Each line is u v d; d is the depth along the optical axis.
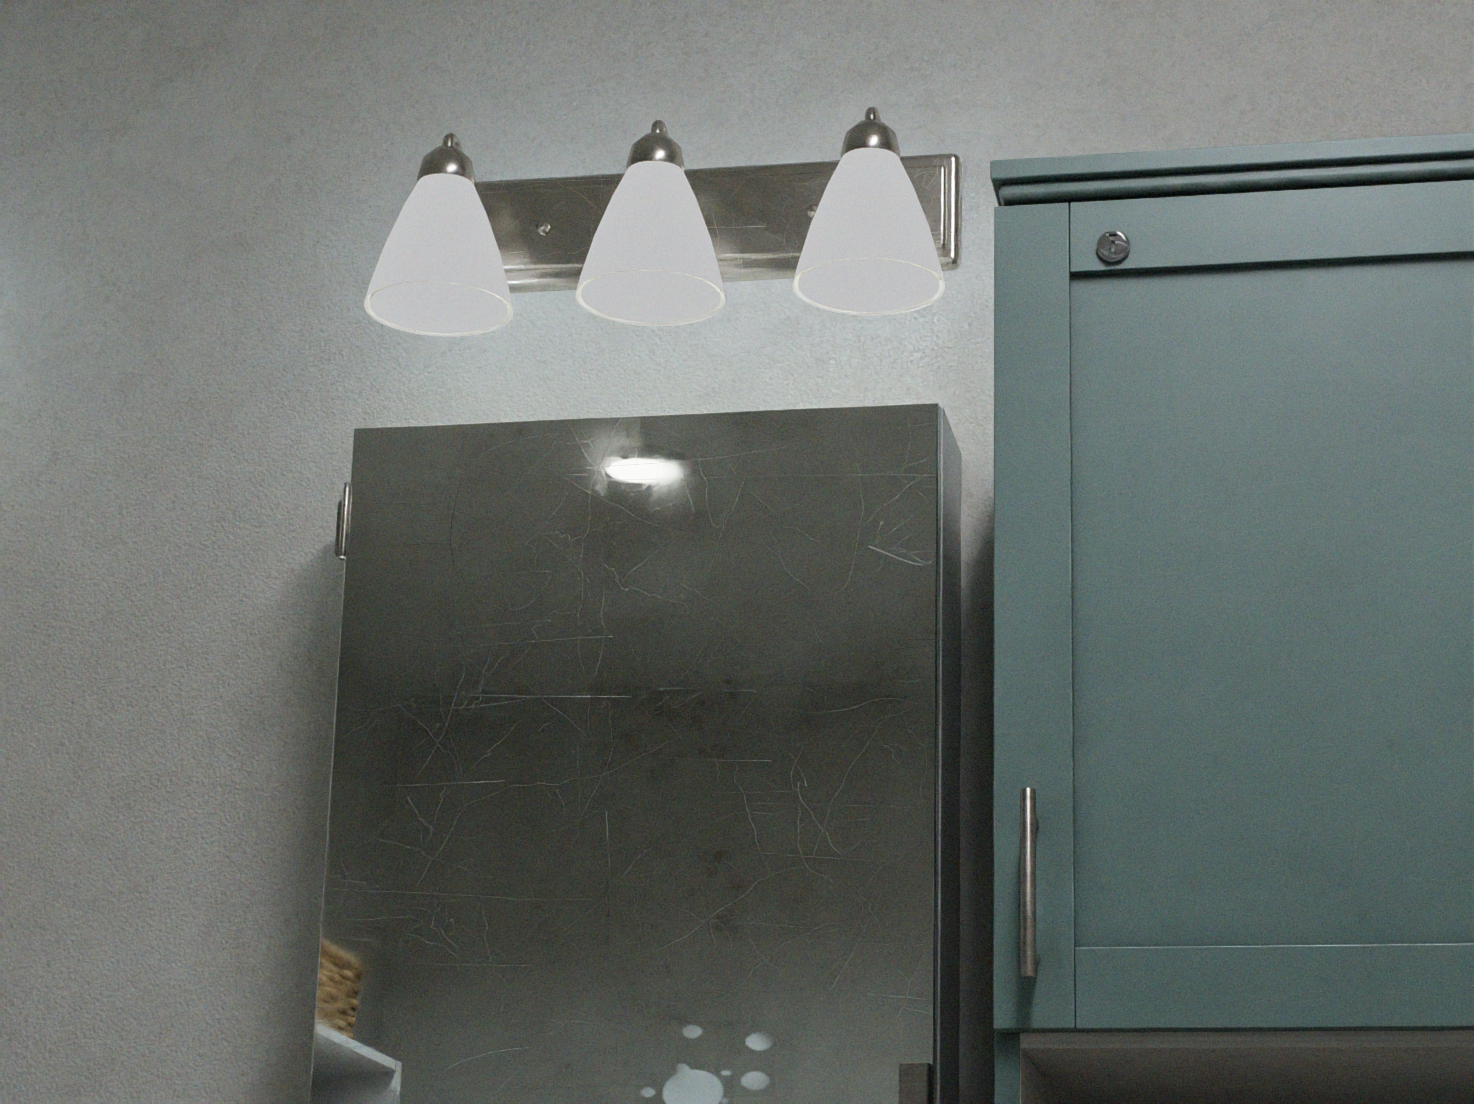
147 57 2.986
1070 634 2.237
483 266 2.679
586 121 2.873
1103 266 2.317
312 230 2.895
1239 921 2.160
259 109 2.945
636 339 2.798
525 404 2.800
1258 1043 2.145
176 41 2.985
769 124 2.836
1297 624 2.215
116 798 2.762
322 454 2.824
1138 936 2.170
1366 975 2.125
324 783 2.728
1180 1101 2.423
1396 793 2.165
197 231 2.918
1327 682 2.198
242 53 2.967
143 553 2.829
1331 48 2.752
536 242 2.817
